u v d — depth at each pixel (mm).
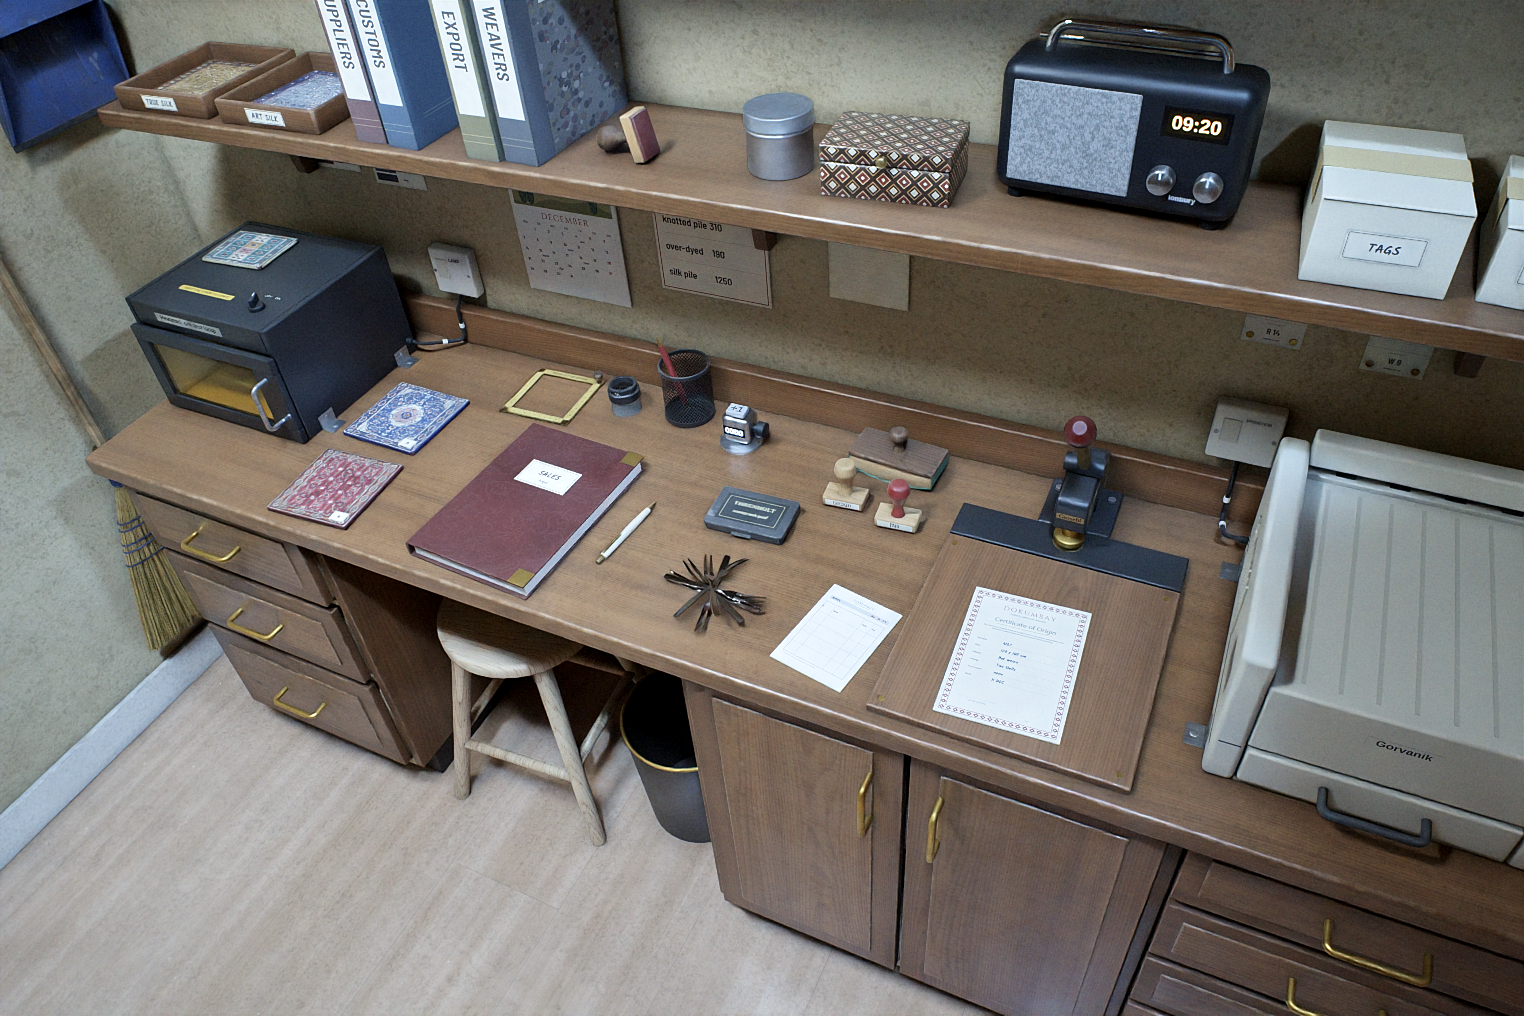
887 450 1578
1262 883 1162
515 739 2218
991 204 1191
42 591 2019
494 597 1463
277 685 2085
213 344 1688
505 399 1805
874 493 1567
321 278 1729
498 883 1977
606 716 2012
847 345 1609
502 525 1529
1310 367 1314
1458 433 1283
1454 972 1118
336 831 2081
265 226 1887
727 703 1402
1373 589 1150
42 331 1844
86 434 2025
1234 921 1248
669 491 1601
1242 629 1128
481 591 1473
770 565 1472
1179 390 1414
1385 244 981
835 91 1356
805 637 1371
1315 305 1011
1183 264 1071
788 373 1684
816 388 1651
